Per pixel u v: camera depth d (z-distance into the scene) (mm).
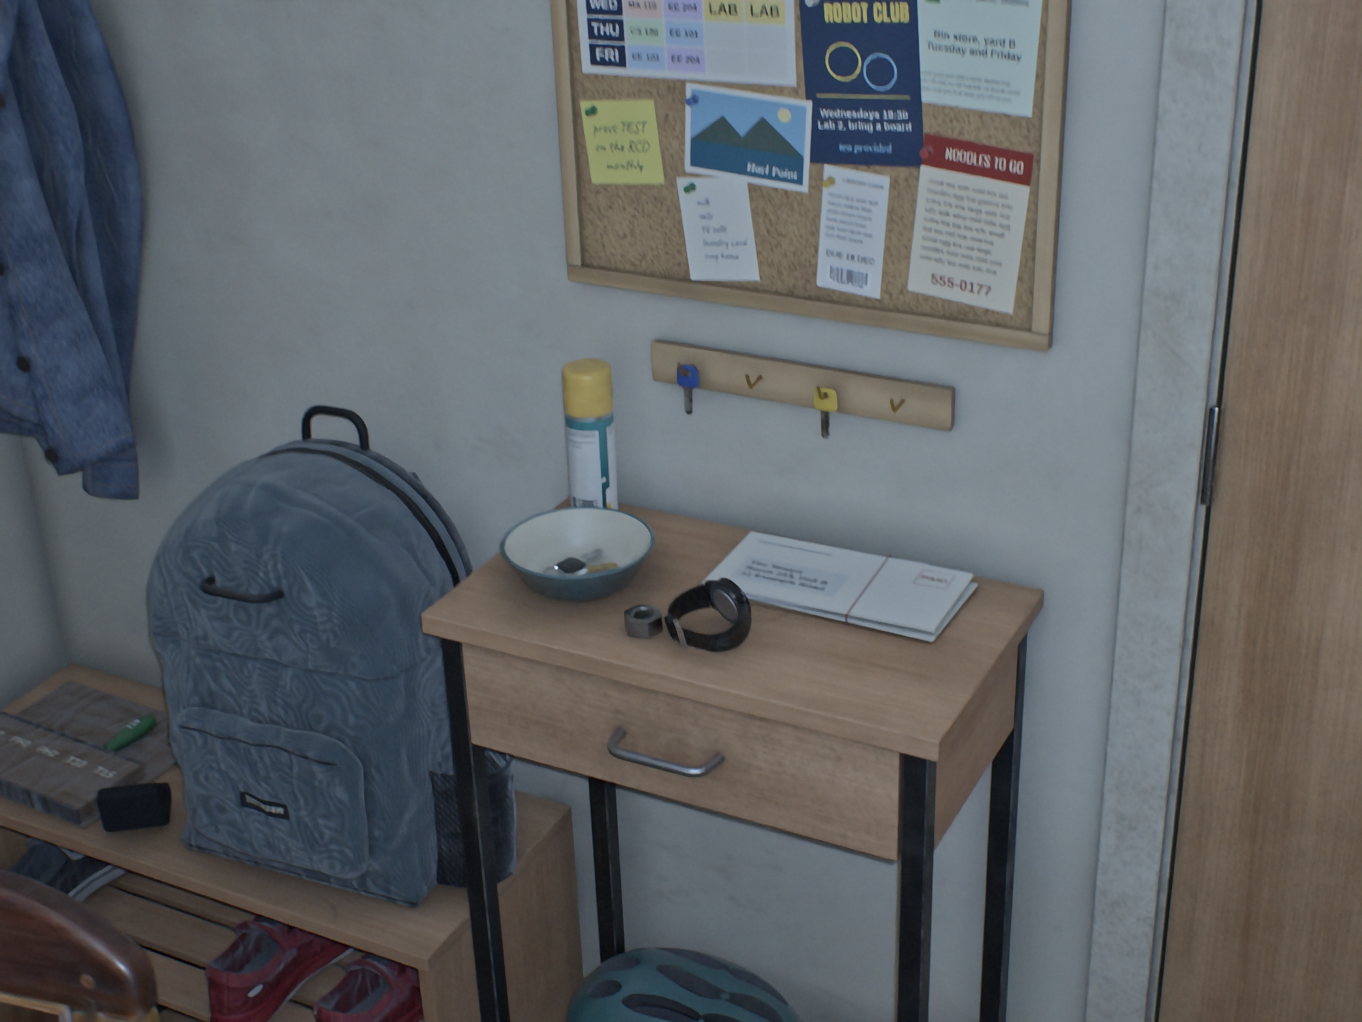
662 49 1651
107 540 2290
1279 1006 1782
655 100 1675
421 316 1916
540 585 1677
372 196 1881
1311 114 1433
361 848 1889
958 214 1584
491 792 1891
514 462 1938
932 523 1735
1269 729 1666
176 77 1936
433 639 1857
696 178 1686
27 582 2341
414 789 1884
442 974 1896
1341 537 1561
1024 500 1681
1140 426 1584
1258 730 1671
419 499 1889
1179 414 1563
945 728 1495
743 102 1634
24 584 2337
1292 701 1644
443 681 1885
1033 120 1522
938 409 1669
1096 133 1512
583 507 1775
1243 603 1627
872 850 1566
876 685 1555
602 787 2013
